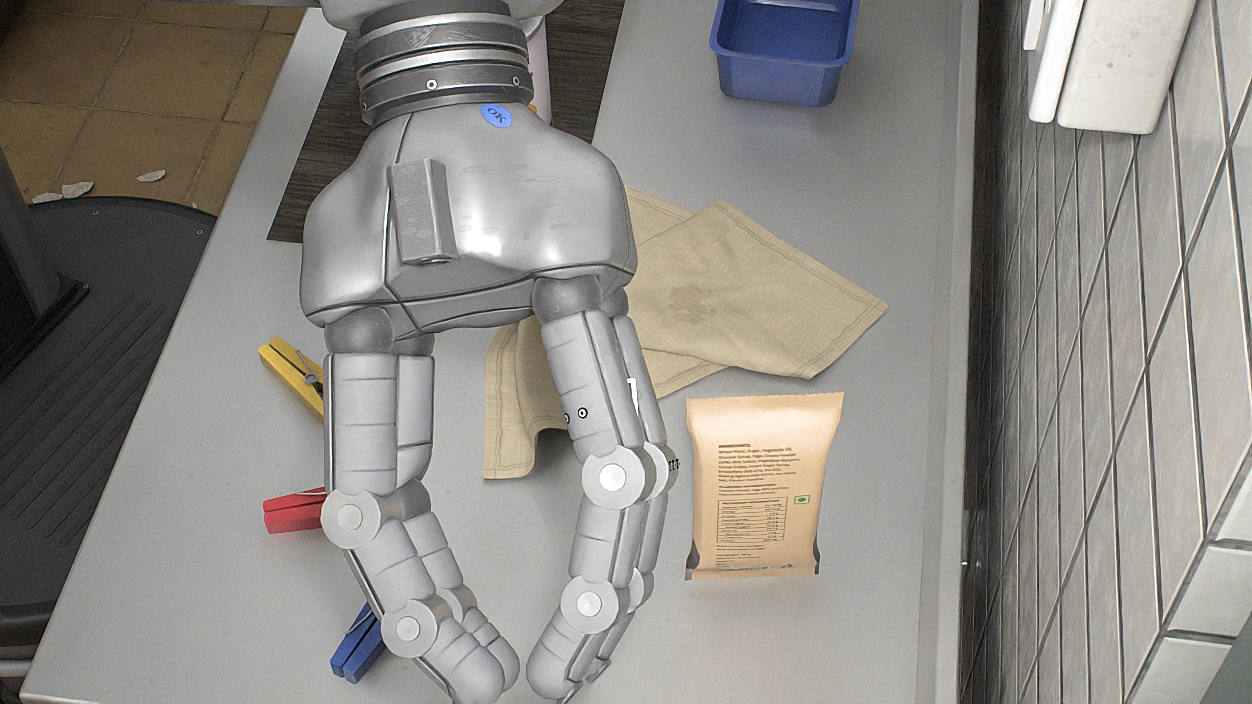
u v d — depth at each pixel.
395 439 0.546
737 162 1.148
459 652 0.529
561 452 0.997
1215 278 0.460
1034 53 0.570
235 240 1.110
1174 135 0.536
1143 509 0.521
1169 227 0.528
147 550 0.958
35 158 2.380
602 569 0.518
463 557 0.952
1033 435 0.779
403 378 0.579
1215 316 0.456
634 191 1.130
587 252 0.523
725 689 0.897
